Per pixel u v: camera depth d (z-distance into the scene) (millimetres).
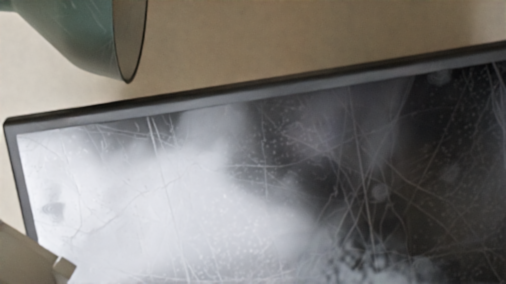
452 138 487
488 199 491
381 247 505
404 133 489
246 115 499
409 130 489
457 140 486
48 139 516
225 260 519
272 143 500
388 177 496
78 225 525
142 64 686
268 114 497
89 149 514
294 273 515
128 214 520
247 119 499
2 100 707
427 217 498
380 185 498
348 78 487
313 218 507
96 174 517
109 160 514
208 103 500
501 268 499
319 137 496
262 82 497
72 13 551
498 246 496
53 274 111
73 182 520
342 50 664
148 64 686
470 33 648
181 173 511
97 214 522
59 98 700
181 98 502
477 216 494
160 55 683
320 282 515
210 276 522
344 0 657
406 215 499
